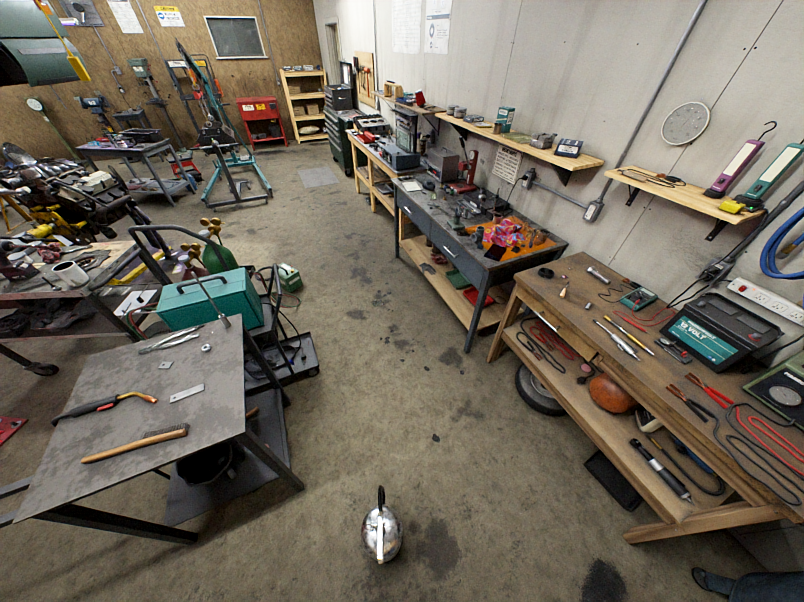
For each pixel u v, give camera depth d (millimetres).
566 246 1820
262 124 6349
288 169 5274
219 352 1168
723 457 898
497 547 1383
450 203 2205
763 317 1101
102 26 4636
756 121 983
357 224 3743
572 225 1739
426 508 1496
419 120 3056
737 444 907
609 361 1174
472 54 2096
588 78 1429
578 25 1404
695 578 1295
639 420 1392
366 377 2069
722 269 1137
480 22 1948
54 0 4307
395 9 2873
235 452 1468
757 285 1085
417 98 2572
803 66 871
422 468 1635
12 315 1849
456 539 1405
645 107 1253
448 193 2342
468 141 2413
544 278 1525
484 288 1732
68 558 1352
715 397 1011
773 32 903
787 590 937
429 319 2492
